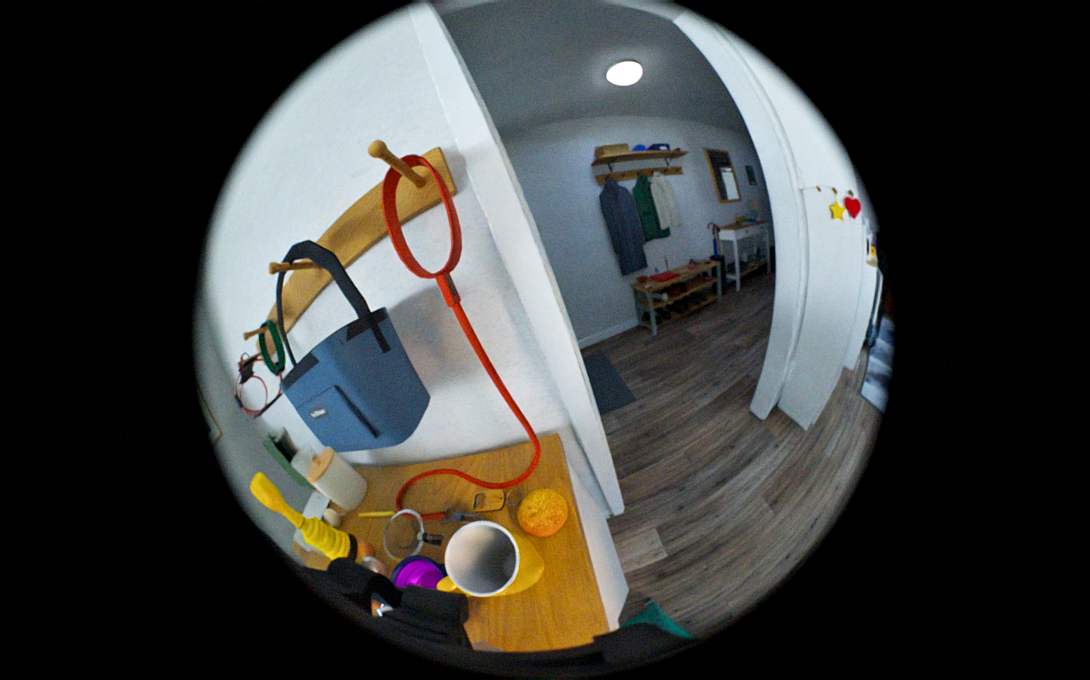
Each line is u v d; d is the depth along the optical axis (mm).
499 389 250
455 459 368
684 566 308
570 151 1434
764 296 1482
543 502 214
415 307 271
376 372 176
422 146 185
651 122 1305
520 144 1367
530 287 267
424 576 123
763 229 1548
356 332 159
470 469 335
